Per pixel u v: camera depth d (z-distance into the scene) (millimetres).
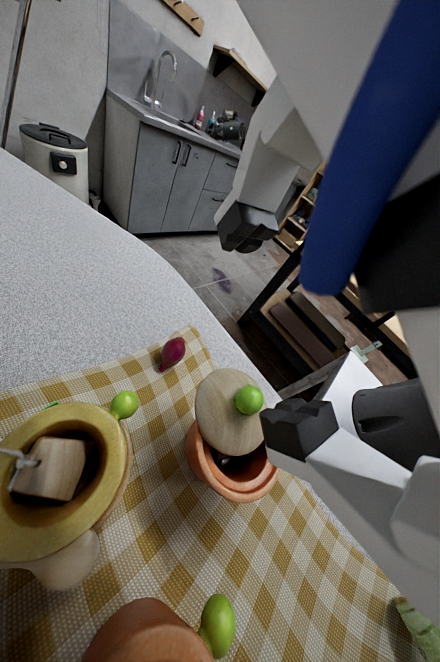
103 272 193
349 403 483
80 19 865
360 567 117
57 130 1022
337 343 1396
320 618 94
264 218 67
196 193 1600
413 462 348
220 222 71
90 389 124
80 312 156
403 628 103
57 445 78
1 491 60
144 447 116
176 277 236
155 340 170
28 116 1004
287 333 1354
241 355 201
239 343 1373
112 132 1213
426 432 339
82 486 82
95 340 147
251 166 55
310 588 101
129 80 1157
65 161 970
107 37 964
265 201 66
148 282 211
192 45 1207
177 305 208
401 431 369
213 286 1663
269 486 93
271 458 53
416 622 94
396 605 105
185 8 1041
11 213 188
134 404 100
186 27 1120
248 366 195
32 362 119
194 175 1450
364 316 885
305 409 55
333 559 115
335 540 122
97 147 1334
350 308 920
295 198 2881
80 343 140
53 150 922
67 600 69
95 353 141
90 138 1268
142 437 119
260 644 80
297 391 819
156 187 1331
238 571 95
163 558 87
